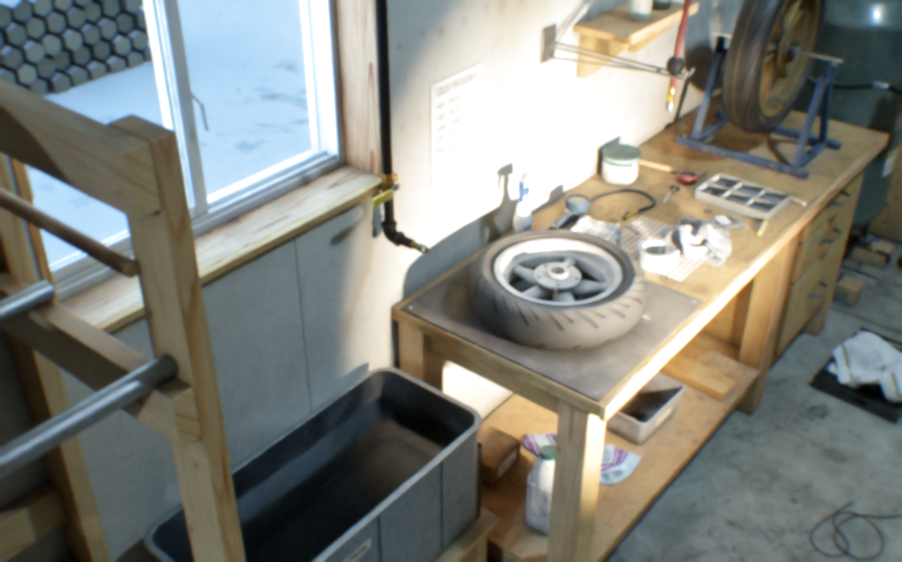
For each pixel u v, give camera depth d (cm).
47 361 167.0
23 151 125.4
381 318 257.2
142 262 125.5
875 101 379.0
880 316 410.6
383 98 220.4
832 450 339.9
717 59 338.2
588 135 314.5
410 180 246.8
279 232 213.5
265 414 232.5
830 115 386.1
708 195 307.8
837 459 336.0
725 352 353.4
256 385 226.4
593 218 300.4
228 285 208.1
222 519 145.2
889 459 336.1
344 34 223.9
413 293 264.1
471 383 308.5
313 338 237.3
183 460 143.3
